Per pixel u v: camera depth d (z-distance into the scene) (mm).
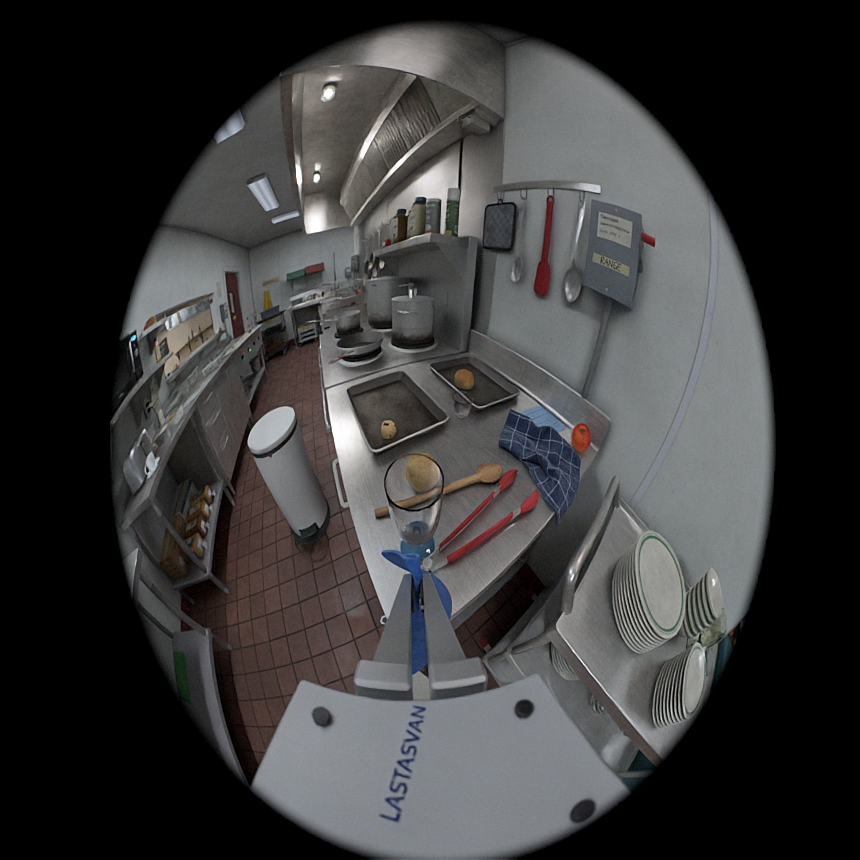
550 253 538
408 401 669
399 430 565
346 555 1171
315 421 2096
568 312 569
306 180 1186
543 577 984
